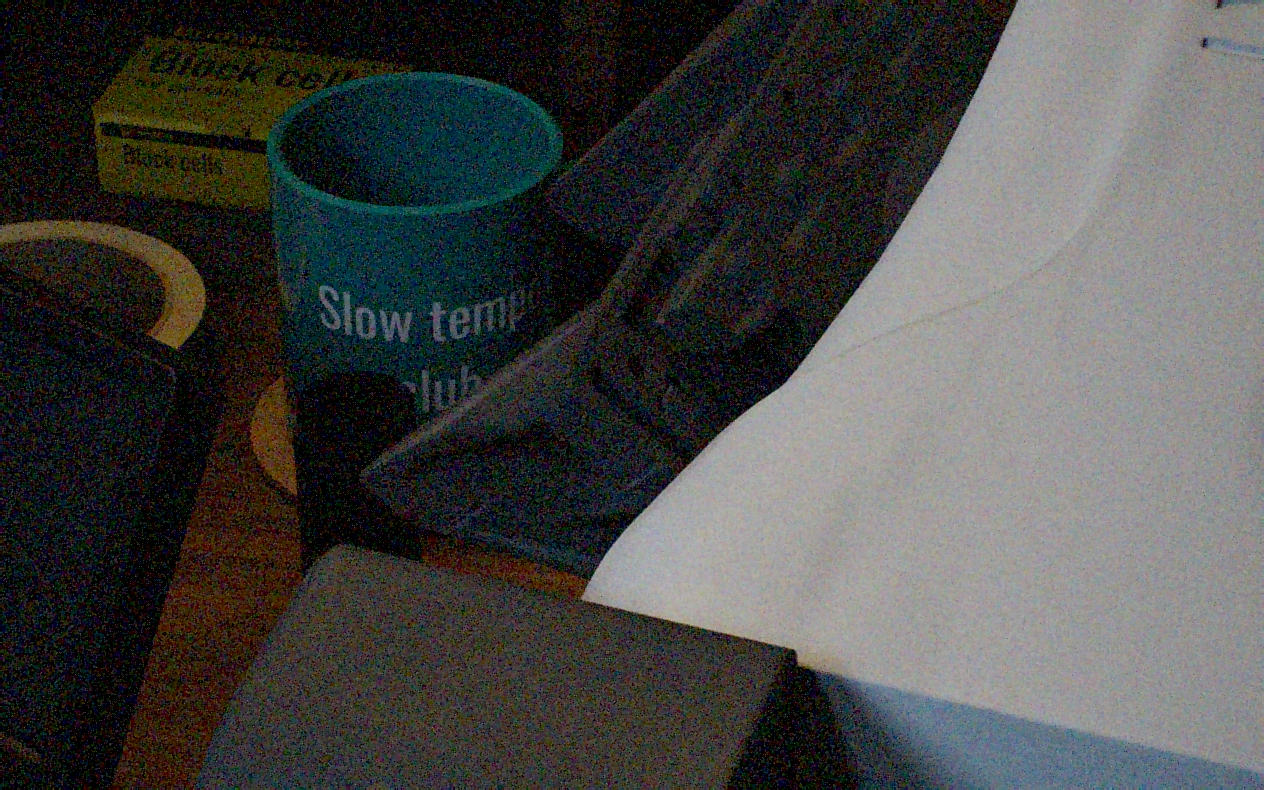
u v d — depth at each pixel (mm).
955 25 467
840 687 175
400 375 835
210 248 981
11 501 678
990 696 173
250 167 992
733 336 426
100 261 939
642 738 167
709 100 511
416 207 806
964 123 222
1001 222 208
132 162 1000
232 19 1119
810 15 459
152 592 669
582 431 427
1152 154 210
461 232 811
